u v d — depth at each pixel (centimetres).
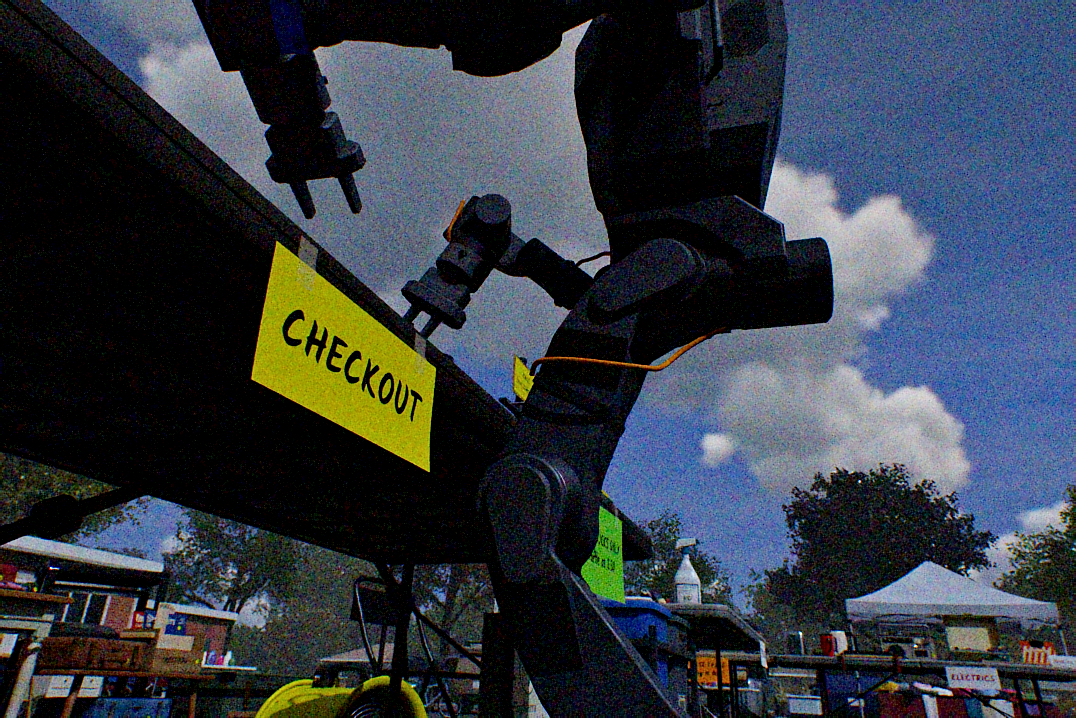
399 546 185.9
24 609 354.4
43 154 55.9
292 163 97.7
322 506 154.0
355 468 129.3
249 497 146.0
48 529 83.5
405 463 118.4
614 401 97.9
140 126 51.4
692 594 313.9
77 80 47.4
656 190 108.1
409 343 81.9
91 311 76.7
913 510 3801.3
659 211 105.5
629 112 107.4
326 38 86.5
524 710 199.3
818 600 3768.5
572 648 85.4
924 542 3651.9
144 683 458.1
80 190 59.7
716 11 107.6
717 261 101.1
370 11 84.5
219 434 115.4
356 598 289.3
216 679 471.2
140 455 120.5
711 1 108.6
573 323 99.7
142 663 419.6
